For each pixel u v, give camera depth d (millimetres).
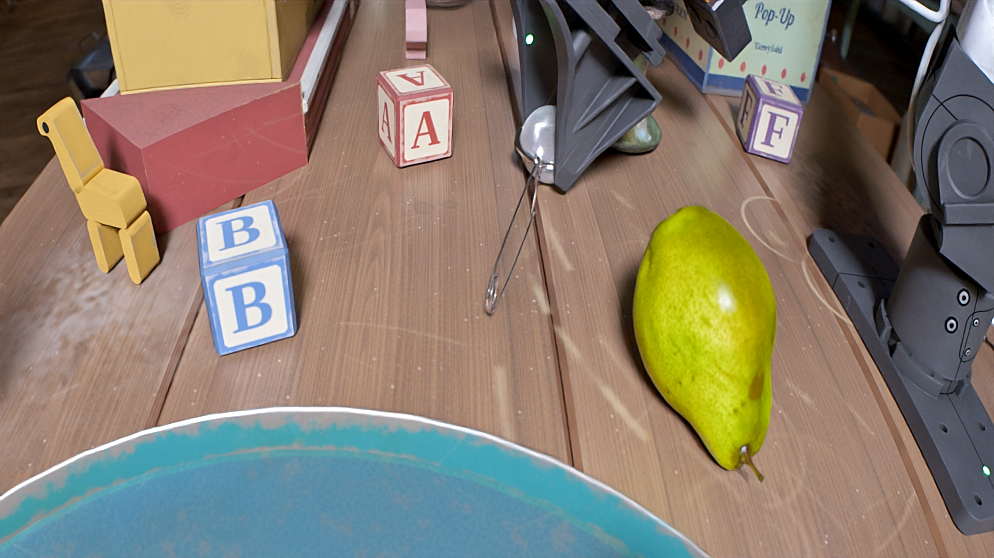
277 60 401
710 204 377
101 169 329
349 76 514
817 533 222
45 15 3809
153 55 405
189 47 400
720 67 479
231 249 281
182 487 251
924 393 249
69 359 311
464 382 285
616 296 320
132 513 244
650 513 211
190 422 250
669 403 258
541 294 322
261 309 292
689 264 224
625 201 378
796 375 278
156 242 372
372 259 346
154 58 406
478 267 338
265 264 279
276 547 232
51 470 237
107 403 289
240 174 390
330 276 339
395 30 588
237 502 245
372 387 286
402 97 378
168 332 318
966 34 171
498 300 313
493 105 468
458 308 317
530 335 303
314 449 260
